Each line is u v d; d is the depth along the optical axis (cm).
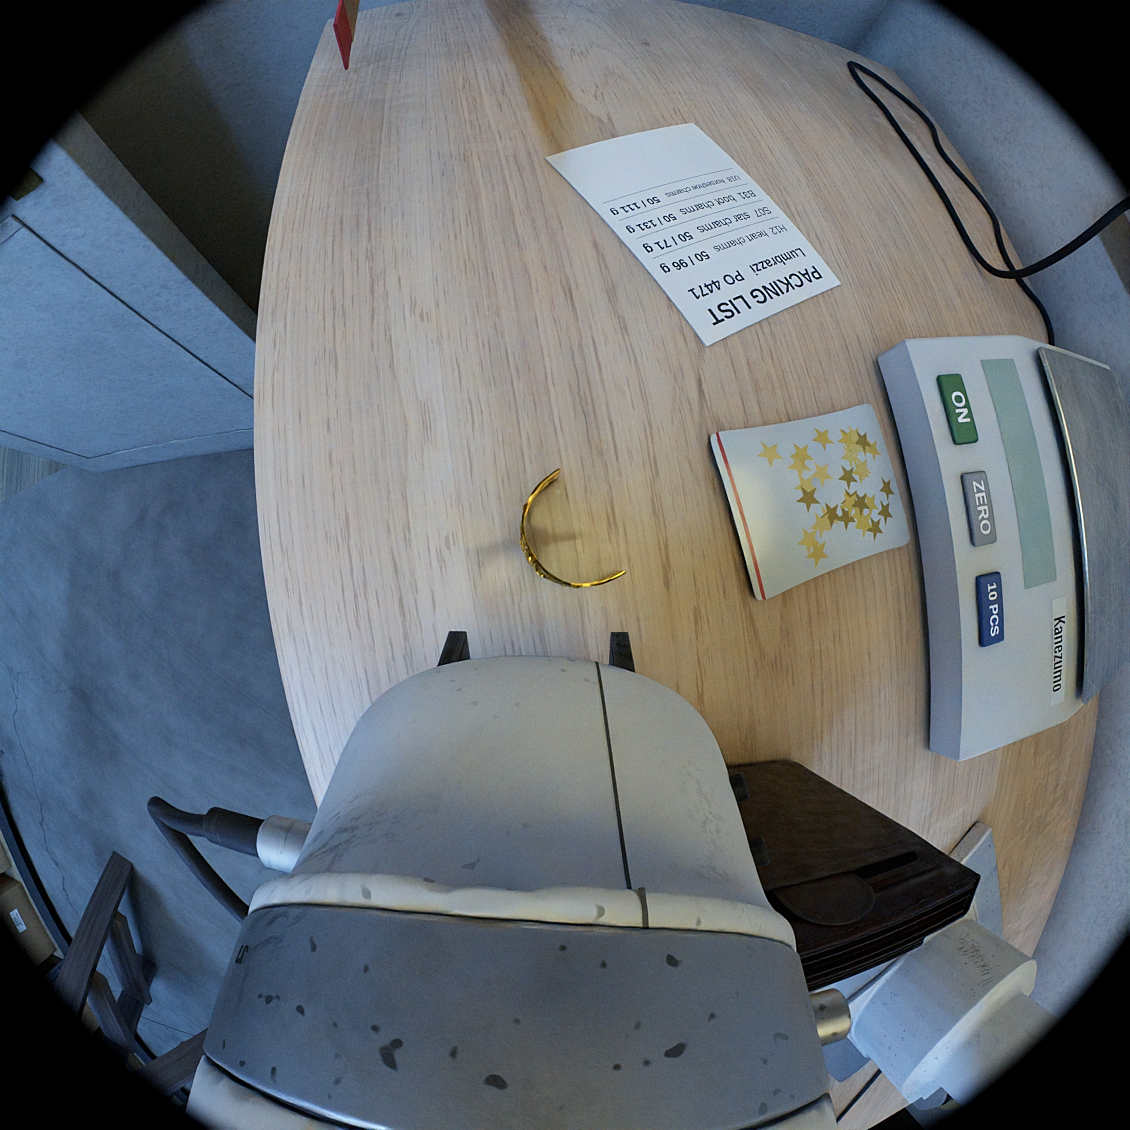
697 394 20.1
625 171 20.1
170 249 30.7
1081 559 16.4
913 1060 11.9
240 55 21.1
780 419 20.6
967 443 17.7
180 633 98.1
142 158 27.1
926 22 16.5
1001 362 16.9
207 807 96.6
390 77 19.0
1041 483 16.6
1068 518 16.3
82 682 92.2
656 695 8.1
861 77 24.0
